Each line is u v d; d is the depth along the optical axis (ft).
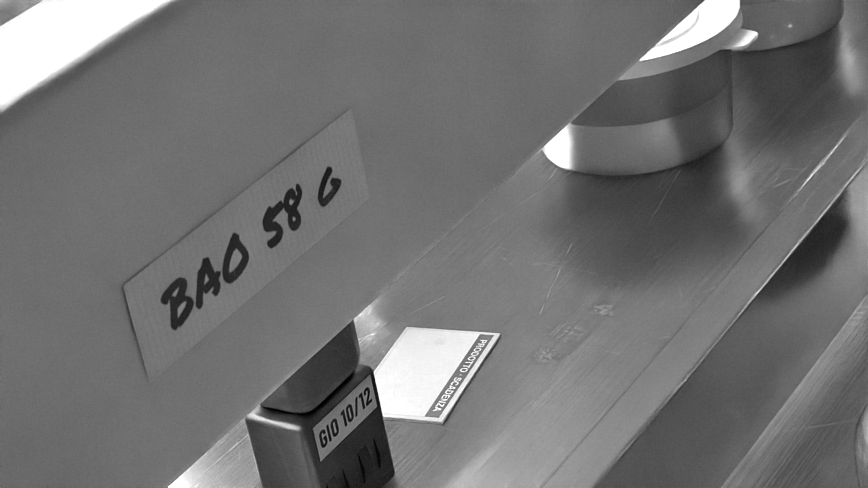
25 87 1.299
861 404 2.611
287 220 1.524
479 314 2.782
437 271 2.908
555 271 2.851
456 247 2.962
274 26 1.483
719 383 2.459
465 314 2.788
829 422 2.588
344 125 1.568
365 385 2.384
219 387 1.484
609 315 2.722
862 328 2.769
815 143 3.060
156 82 1.382
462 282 2.868
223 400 1.490
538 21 1.796
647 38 1.973
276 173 1.505
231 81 1.450
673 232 2.892
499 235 2.972
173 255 1.418
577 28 1.855
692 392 2.398
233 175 1.466
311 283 1.563
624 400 2.357
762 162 3.035
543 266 2.869
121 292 1.381
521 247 2.929
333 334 1.598
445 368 2.665
